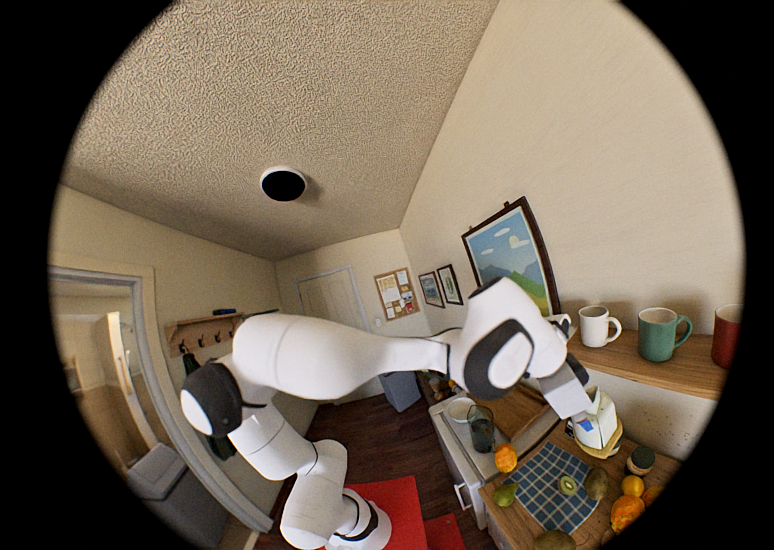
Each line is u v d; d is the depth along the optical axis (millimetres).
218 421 66
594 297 251
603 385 186
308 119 439
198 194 440
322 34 151
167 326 339
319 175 800
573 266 310
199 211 529
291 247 1654
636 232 125
